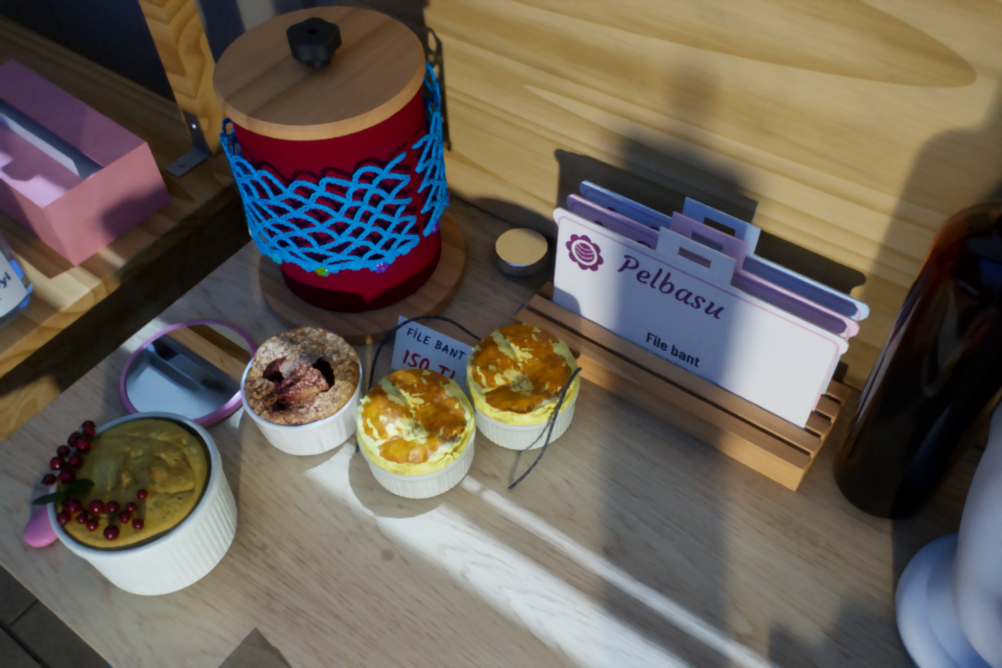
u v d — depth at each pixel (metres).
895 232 0.613
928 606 0.595
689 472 0.693
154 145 0.967
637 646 0.610
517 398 0.670
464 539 0.664
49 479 0.611
